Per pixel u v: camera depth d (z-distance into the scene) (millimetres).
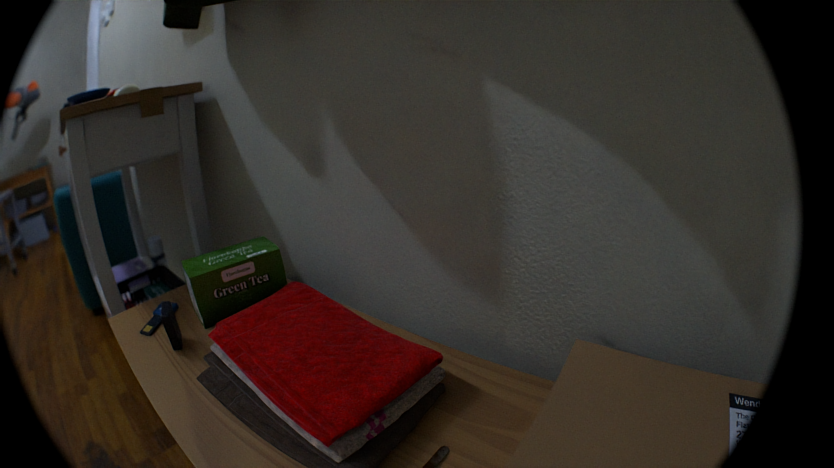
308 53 437
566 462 164
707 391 179
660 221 252
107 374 844
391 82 378
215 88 606
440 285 418
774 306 181
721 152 200
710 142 205
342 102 427
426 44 339
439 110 355
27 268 1493
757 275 194
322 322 386
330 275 537
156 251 917
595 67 251
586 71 257
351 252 493
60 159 2261
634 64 229
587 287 311
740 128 182
